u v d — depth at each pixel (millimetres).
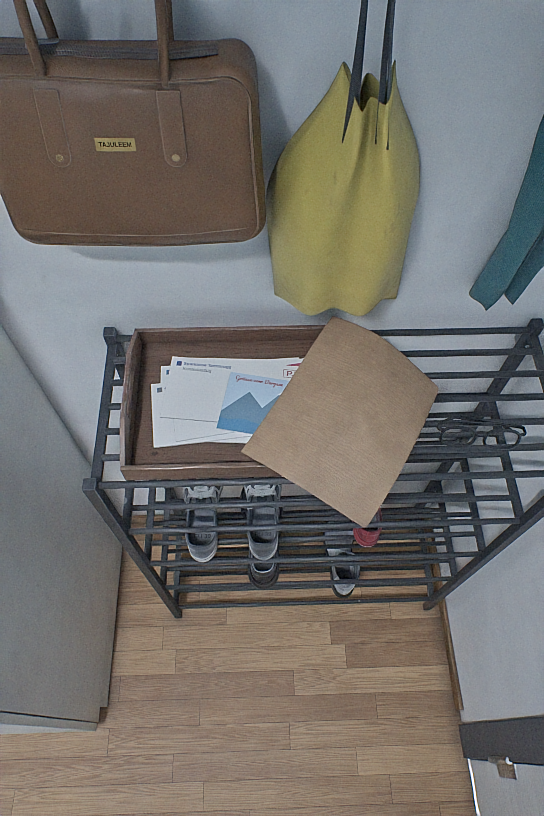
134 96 554
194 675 1667
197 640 1712
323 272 744
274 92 664
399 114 618
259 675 1668
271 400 918
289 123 698
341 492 847
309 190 659
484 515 1417
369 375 888
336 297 832
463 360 1150
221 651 1698
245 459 890
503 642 1322
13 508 1041
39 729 1270
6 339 1028
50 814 1504
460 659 1615
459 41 621
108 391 968
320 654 1697
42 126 567
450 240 871
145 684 1654
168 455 892
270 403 916
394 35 614
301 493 1738
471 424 902
